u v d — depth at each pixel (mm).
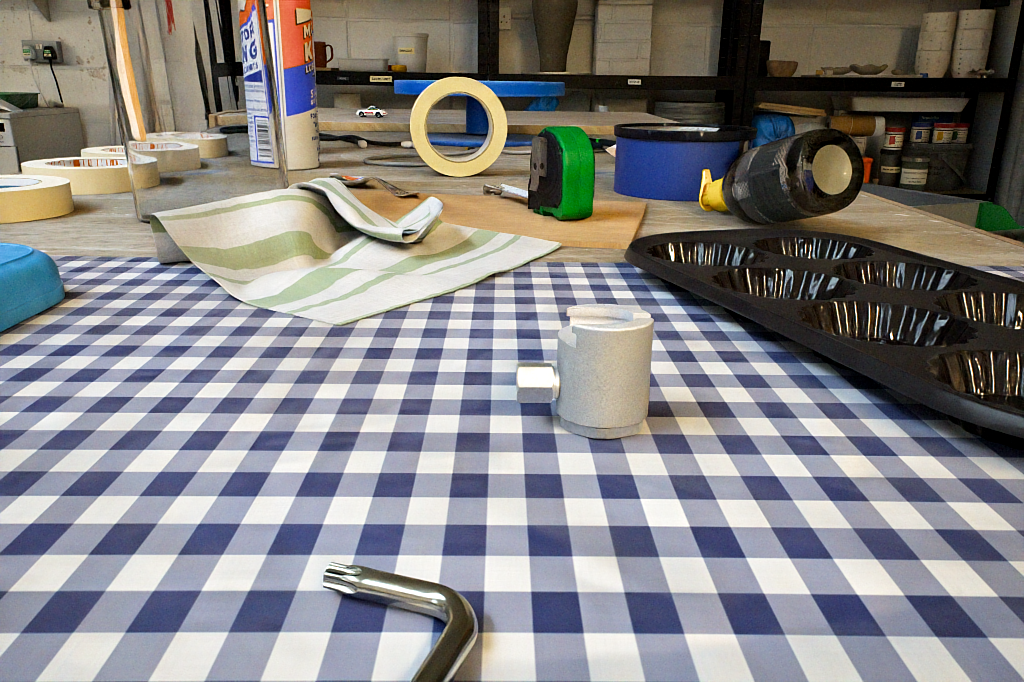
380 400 316
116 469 260
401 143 1373
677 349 380
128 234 628
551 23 3369
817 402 321
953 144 3585
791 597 200
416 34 3432
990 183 3504
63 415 299
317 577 206
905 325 390
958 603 200
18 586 201
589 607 195
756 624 190
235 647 181
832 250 547
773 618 193
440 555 215
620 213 731
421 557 214
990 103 3608
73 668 174
